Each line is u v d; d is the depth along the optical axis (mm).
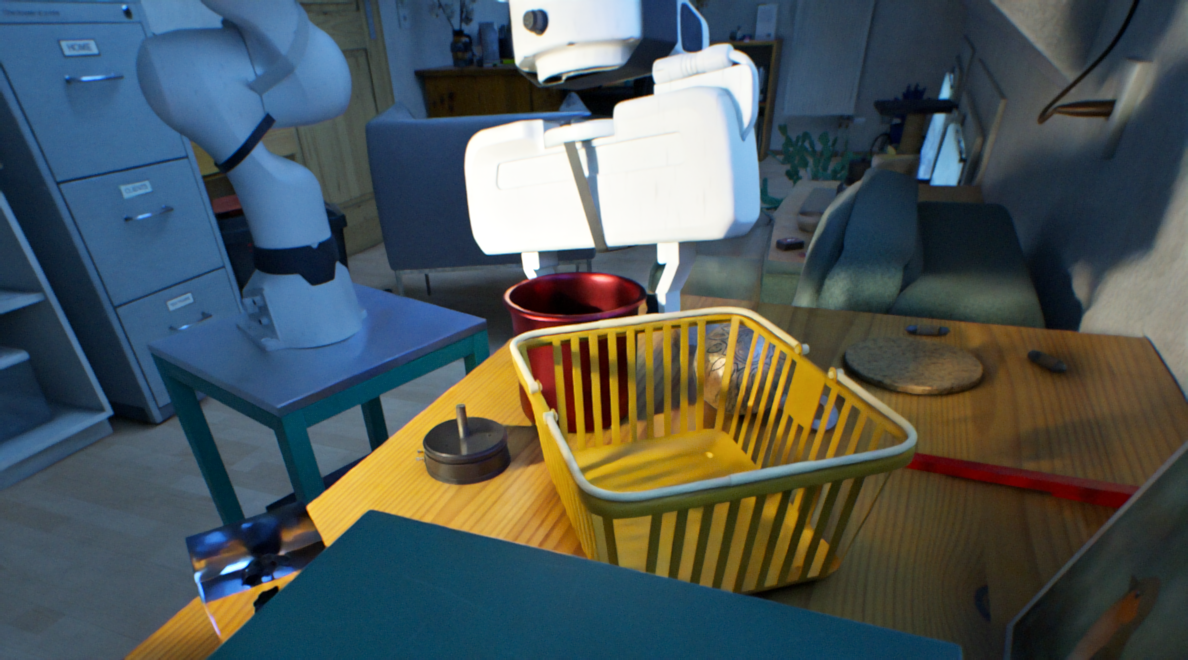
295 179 934
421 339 1051
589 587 194
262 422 945
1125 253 635
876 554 341
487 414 476
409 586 197
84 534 1672
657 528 261
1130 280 607
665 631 179
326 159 3267
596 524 364
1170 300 520
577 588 194
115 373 2038
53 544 1644
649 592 191
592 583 195
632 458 413
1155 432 423
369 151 2090
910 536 351
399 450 441
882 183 903
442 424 426
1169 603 193
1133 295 592
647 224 397
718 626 180
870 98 5035
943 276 735
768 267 1188
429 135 2071
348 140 3372
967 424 440
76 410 2025
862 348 527
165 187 1969
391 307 1175
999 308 672
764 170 4990
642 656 172
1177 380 479
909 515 365
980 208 960
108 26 1755
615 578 196
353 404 978
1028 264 1018
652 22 366
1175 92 614
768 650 172
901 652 170
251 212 948
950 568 330
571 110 2181
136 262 1936
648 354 390
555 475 366
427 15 3753
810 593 320
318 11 3061
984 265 759
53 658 1342
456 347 1087
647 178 387
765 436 374
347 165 3401
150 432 2086
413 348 1024
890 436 432
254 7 774
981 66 2405
